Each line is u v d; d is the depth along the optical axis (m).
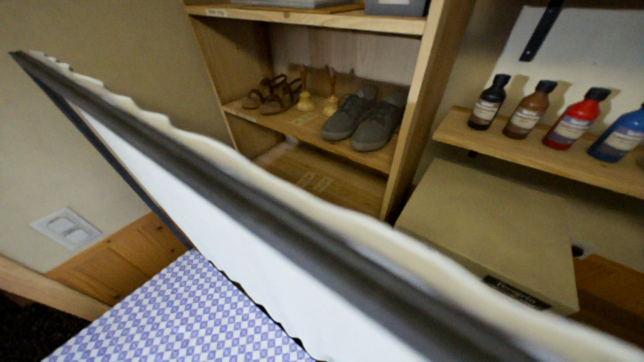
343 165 1.117
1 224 0.579
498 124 0.597
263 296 0.560
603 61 0.492
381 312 0.082
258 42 0.920
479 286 0.089
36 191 0.607
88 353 0.680
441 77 0.561
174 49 0.734
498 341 0.075
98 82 0.287
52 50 0.537
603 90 0.425
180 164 0.150
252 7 0.552
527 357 0.072
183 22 0.726
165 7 0.675
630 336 0.702
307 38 0.844
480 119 0.553
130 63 0.660
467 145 0.540
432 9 0.348
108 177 0.725
